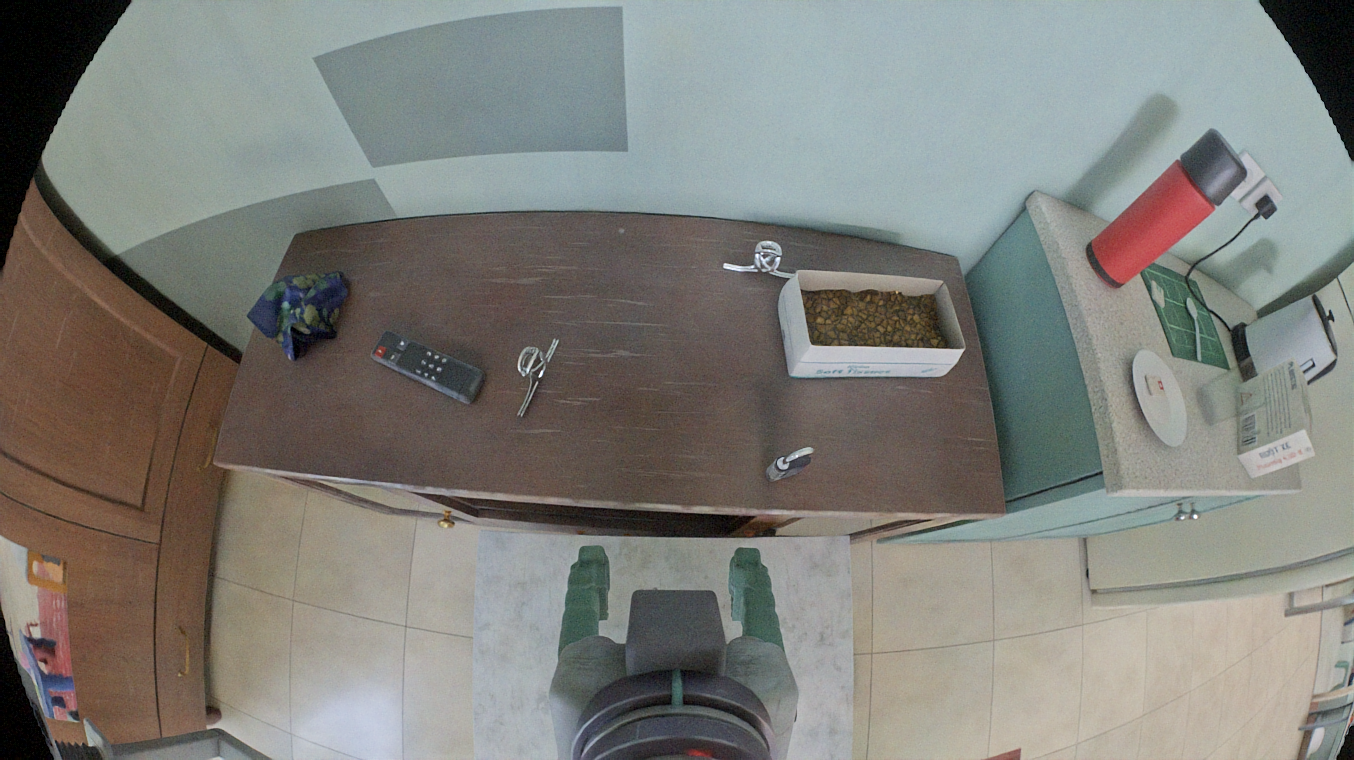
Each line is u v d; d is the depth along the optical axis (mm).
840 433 559
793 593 628
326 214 580
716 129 495
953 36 328
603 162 548
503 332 565
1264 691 1021
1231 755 930
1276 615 1149
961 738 1004
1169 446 397
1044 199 493
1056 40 288
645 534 940
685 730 113
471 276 587
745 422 553
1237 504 604
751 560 259
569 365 558
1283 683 1025
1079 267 460
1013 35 303
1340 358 299
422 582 1032
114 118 198
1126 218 387
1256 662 1072
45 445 310
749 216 643
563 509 851
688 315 590
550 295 585
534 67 402
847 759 561
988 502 547
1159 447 394
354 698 921
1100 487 422
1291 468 429
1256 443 375
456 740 926
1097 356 420
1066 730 1010
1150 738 991
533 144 512
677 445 539
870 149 500
